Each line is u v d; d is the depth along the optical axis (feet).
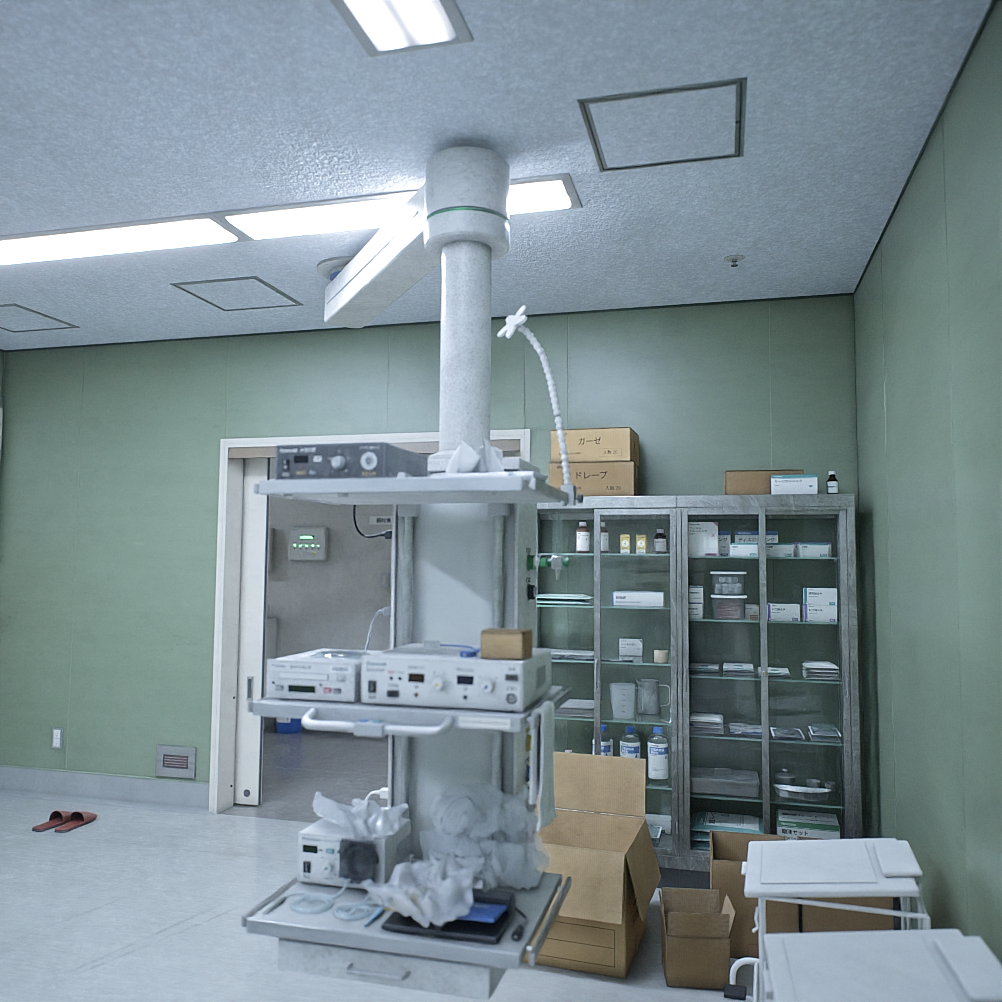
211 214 10.507
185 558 16.193
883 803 11.408
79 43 7.070
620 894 9.537
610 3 6.509
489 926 6.474
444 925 6.475
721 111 8.039
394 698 6.652
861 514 12.966
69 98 7.920
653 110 8.031
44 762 16.672
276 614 24.120
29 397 17.406
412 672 6.630
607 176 9.440
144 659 16.263
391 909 6.501
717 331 13.940
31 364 17.454
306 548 23.829
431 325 15.245
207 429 16.275
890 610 10.785
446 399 8.544
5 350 17.634
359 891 7.270
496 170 8.577
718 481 13.761
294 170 9.354
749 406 13.722
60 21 6.781
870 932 6.754
